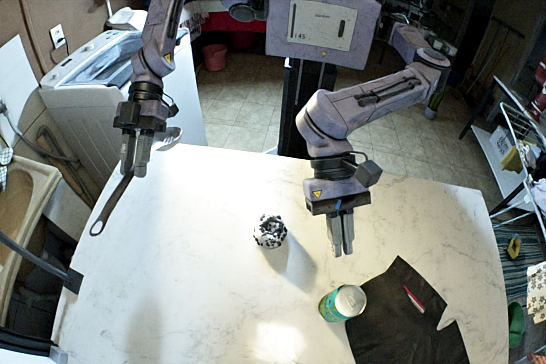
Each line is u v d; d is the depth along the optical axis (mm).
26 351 173
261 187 625
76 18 695
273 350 388
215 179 631
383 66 2993
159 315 406
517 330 775
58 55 691
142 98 334
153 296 430
